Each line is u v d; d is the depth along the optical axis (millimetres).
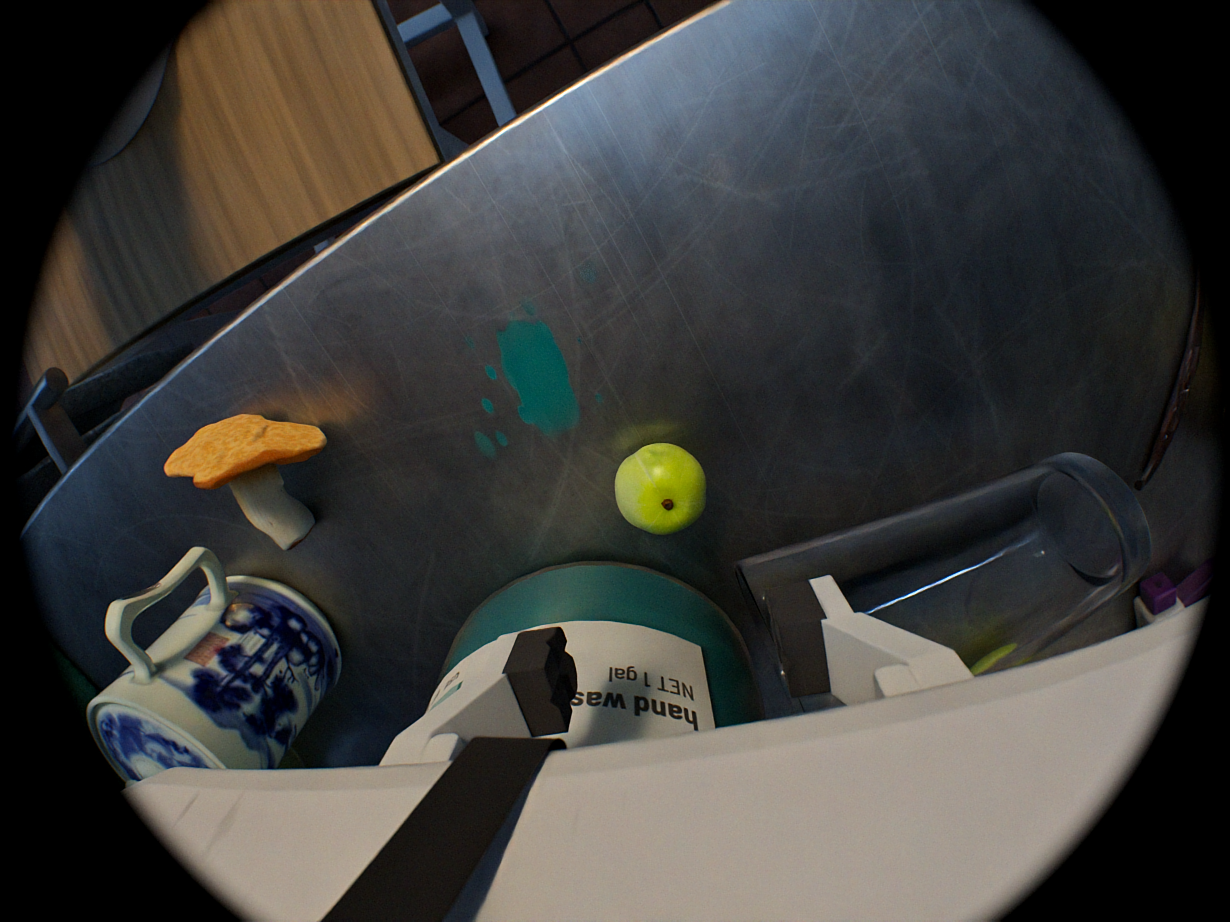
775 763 60
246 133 312
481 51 797
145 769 167
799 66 171
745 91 174
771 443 221
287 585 251
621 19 889
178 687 177
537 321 204
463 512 234
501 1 877
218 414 219
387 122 312
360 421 219
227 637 206
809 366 209
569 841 57
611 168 184
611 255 195
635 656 183
